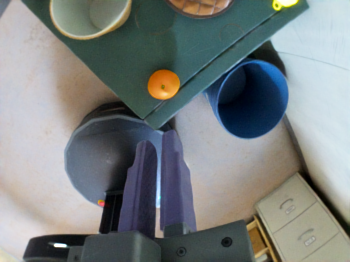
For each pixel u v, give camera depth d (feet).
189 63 1.030
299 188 4.168
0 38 2.086
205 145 3.735
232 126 2.545
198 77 1.075
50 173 3.636
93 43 0.902
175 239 0.266
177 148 0.527
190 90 1.109
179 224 0.317
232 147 3.839
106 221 2.446
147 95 1.093
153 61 1.002
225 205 4.714
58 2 0.517
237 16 0.913
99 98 3.036
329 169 2.597
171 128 3.150
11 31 2.101
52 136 3.233
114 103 2.828
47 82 2.734
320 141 2.386
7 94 2.647
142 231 0.366
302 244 3.161
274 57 2.086
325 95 1.544
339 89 1.239
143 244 0.219
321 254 2.664
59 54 2.552
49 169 3.583
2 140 3.069
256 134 2.376
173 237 0.270
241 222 0.245
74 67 2.711
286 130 3.814
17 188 3.749
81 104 3.035
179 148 0.546
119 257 0.198
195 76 1.074
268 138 3.850
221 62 1.044
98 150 2.582
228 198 4.591
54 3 0.496
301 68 1.668
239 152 3.924
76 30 0.630
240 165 4.104
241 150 3.906
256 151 3.975
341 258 2.245
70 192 3.951
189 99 1.135
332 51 1.019
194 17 0.859
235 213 4.962
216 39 0.975
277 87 2.256
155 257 0.231
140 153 0.535
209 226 5.104
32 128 3.082
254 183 4.462
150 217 0.418
